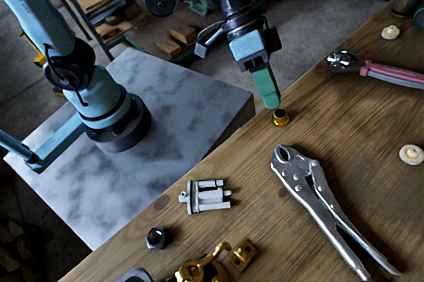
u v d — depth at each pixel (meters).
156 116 0.682
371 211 0.379
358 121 0.464
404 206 0.374
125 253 0.418
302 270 0.356
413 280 0.326
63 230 1.433
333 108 0.490
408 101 0.466
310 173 0.416
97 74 0.534
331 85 0.520
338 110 0.485
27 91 2.232
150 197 0.555
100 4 1.894
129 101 0.608
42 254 1.380
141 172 0.595
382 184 0.396
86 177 0.618
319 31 1.907
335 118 0.477
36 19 0.412
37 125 1.963
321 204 0.382
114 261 0.414
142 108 0.643
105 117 0.570
